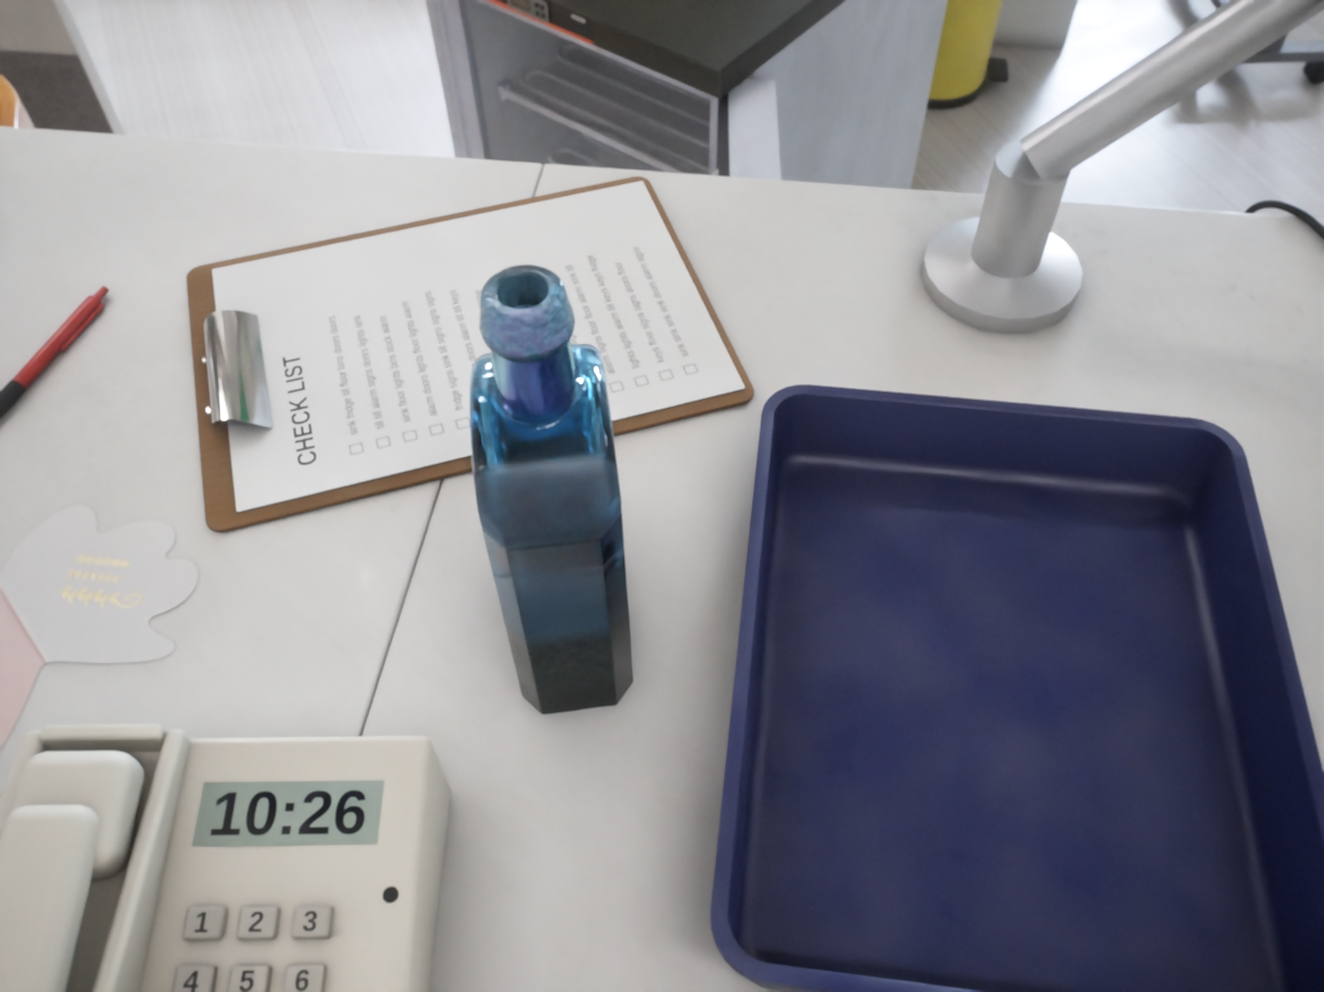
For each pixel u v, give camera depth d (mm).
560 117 1746
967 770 515
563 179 793
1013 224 663
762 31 1356
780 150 1529
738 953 421
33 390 674
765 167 1260
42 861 408
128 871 427
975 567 583
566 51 1895
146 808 443
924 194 778
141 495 623
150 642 564
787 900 479
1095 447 597
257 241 756
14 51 2331
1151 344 686
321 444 639
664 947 471
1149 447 592
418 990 440
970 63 2561
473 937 475
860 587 577
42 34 2291
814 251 743
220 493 619
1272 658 502
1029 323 688
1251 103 2642
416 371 673
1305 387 662
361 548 599
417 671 553
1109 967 461
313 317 703
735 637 563
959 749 521
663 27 1364
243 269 732
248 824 452
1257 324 695
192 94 2719
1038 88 2690
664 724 534
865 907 477
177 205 781
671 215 767
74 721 539
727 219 764
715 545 598
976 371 674
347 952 428
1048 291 693
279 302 712
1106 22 2868
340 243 747
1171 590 573
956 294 696
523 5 1440
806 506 609
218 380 652
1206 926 471
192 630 569
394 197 783
